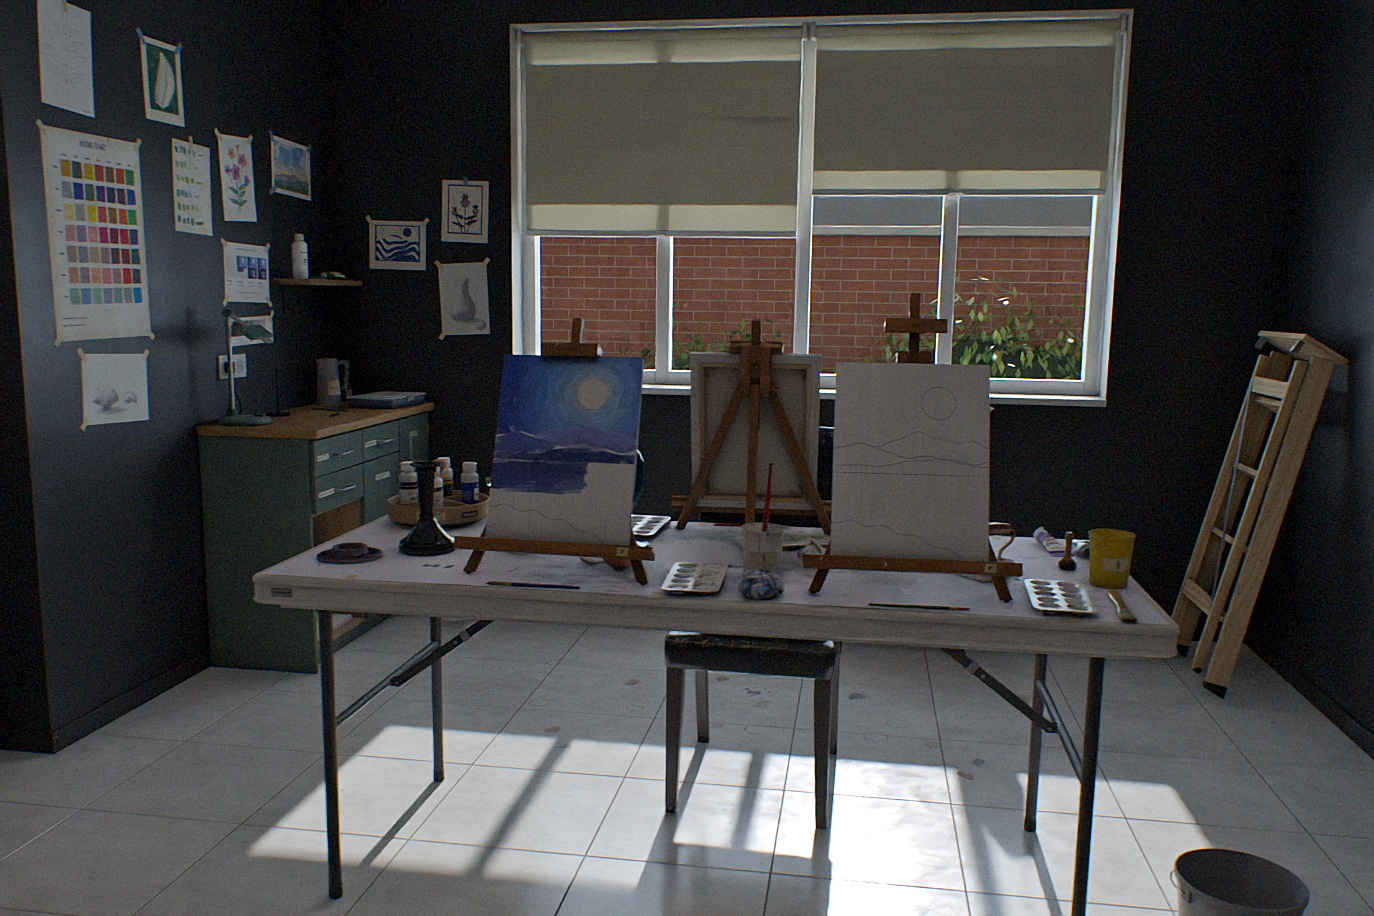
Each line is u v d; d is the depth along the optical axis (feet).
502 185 14.916
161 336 11.768
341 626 13.383
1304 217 12.935
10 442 9.970
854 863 8.569
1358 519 11.250
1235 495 13.228
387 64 14.916
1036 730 8.979
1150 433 14.087
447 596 7.251
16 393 9.887
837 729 10.468
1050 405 14.228
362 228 15.310
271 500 12.400
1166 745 10.946
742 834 9.006
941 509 7.112
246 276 13.334
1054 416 14.241
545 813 9.323
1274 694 12.426
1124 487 14.236
